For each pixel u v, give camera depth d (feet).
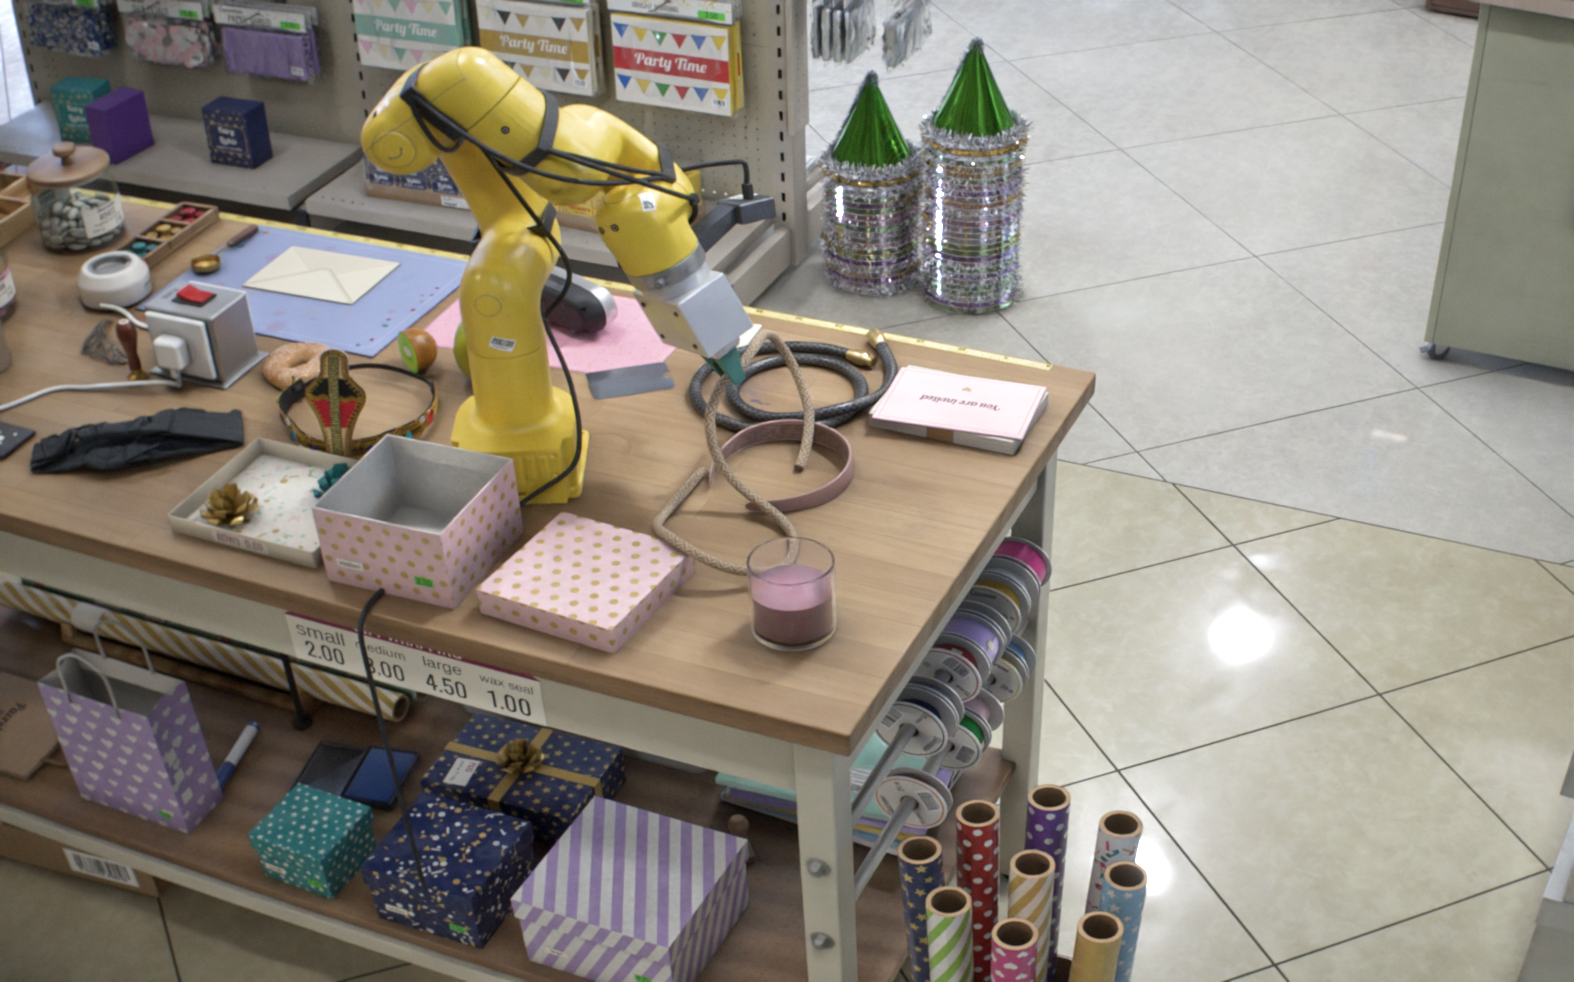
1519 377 13.368
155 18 14.186
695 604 6.642
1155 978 9.091
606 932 7.636
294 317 8.054
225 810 8.589
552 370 7.780
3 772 8.693
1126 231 14.839
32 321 8.032
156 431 7.182
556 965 7.935
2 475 7.127
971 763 7.888
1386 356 13.523
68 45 14.531
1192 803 10.026
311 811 8.239
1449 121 16.659
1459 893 9.556
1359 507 12.104
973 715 7.845
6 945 8.910
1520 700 10.712
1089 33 17.918
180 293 7.533
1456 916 9.433
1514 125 12.160
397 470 6.920
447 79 6.138
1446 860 9.735
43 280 8.315
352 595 6.623
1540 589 11.503
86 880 9.286
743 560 6.841
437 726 9.094
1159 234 14.817
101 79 14.507
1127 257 14.516
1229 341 13.611
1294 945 9.271
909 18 12.597
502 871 8.011
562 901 7.728
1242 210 15.175
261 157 14.296
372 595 6.626
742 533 6.963
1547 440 12.761
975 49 12.776
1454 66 17.638
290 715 9.112
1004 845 9.412
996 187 13.181
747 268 13.377
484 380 6.876
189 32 14.073
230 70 14.195
